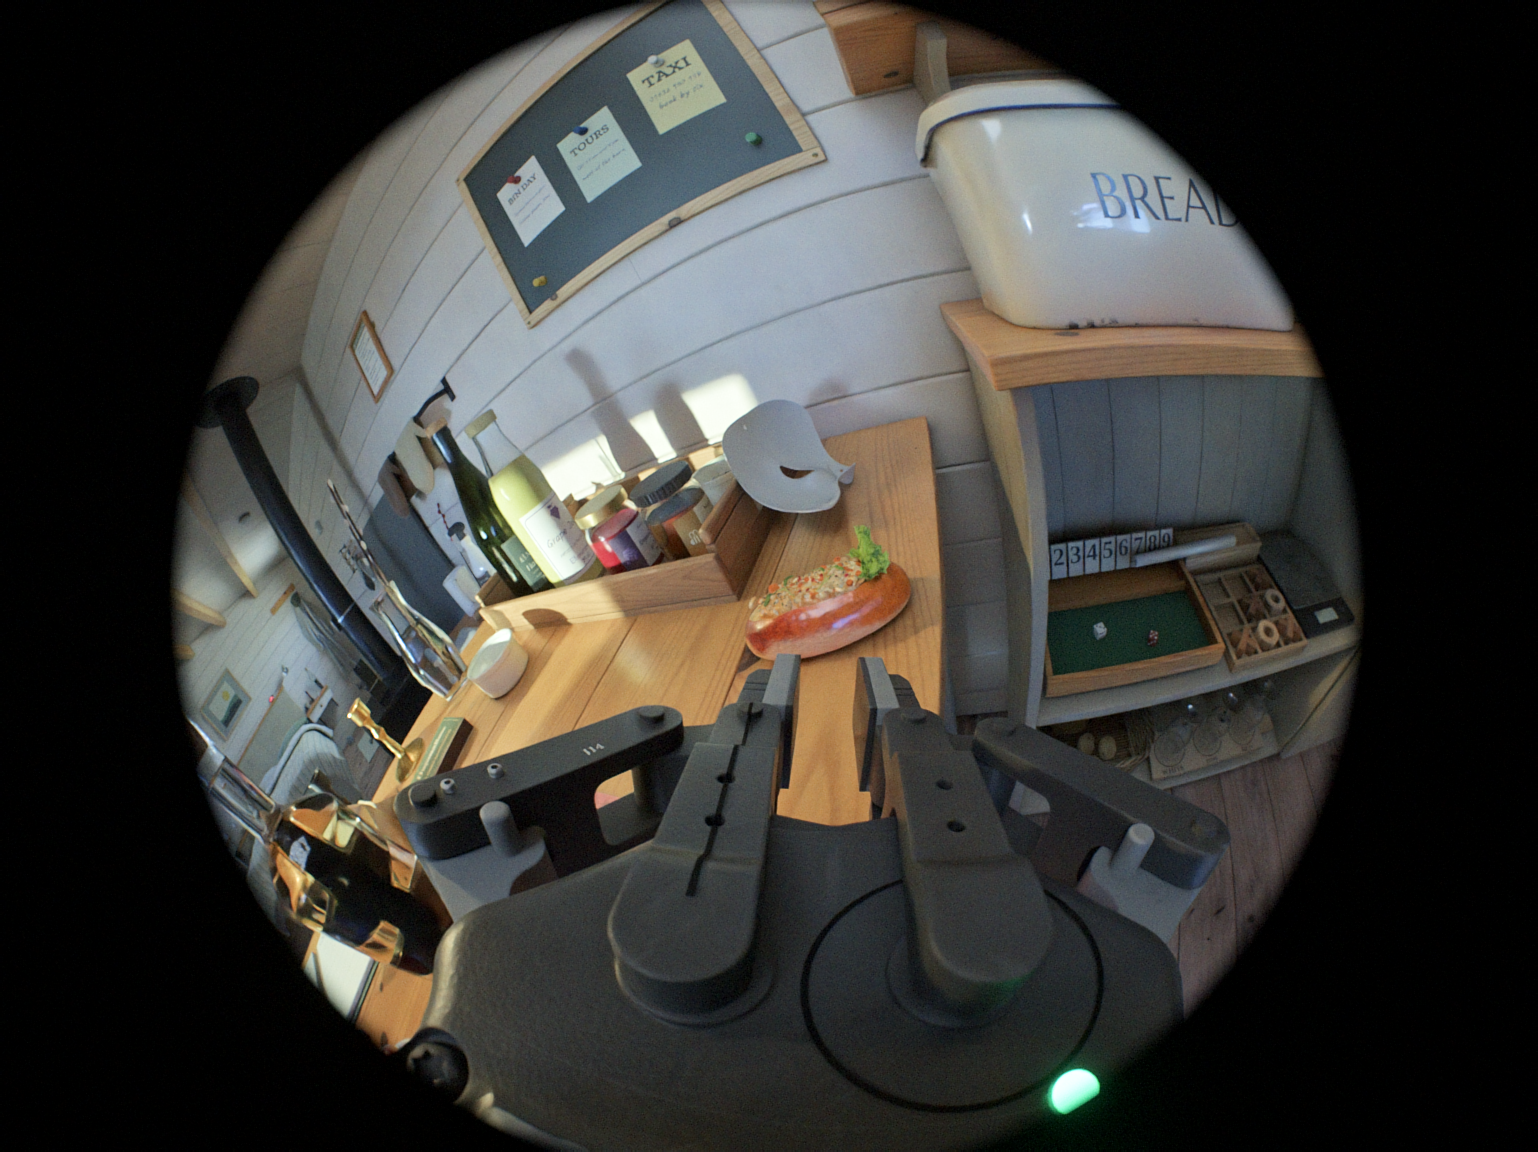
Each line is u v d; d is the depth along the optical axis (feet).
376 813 0.884
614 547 1.480
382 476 2.819
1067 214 0.484
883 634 0.972
